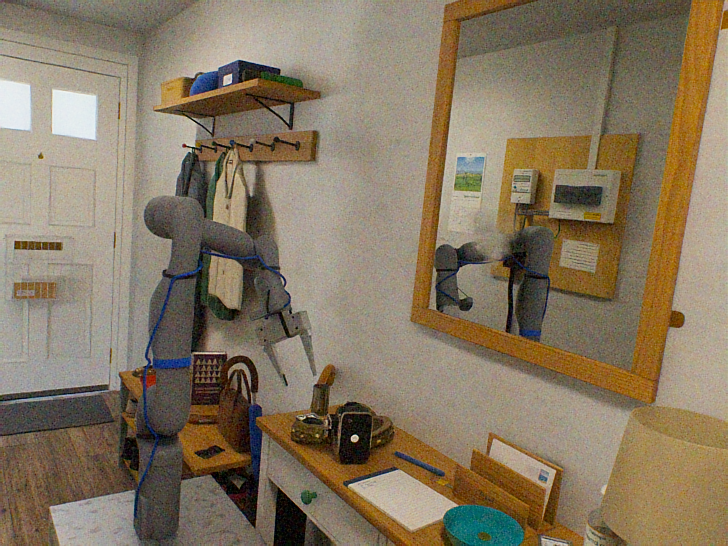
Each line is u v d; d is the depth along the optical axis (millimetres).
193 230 1198
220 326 2616
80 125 3489
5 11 3170
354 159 1745
